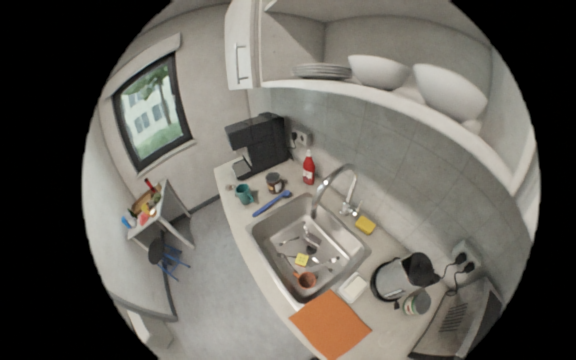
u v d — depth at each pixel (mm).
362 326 307
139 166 769
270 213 686
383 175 510
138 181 788
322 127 671
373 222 654
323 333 300
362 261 511
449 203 307
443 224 342
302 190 811
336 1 136
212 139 1391
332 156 712
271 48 300
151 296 376
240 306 894
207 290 927
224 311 811
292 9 189
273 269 492
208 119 1220
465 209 254
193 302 764
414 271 274
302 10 200
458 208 279
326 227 763
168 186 1194
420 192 397
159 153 960
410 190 431
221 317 752
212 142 1411
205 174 1554
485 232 180
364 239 588
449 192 299
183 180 1341
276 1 130
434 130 278
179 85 735
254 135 739
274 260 657
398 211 510
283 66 371
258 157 843
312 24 290
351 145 579
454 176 270
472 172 210
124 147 476
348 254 681
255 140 762
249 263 491
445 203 321
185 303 711
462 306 139
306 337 287
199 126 1185
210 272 1087
